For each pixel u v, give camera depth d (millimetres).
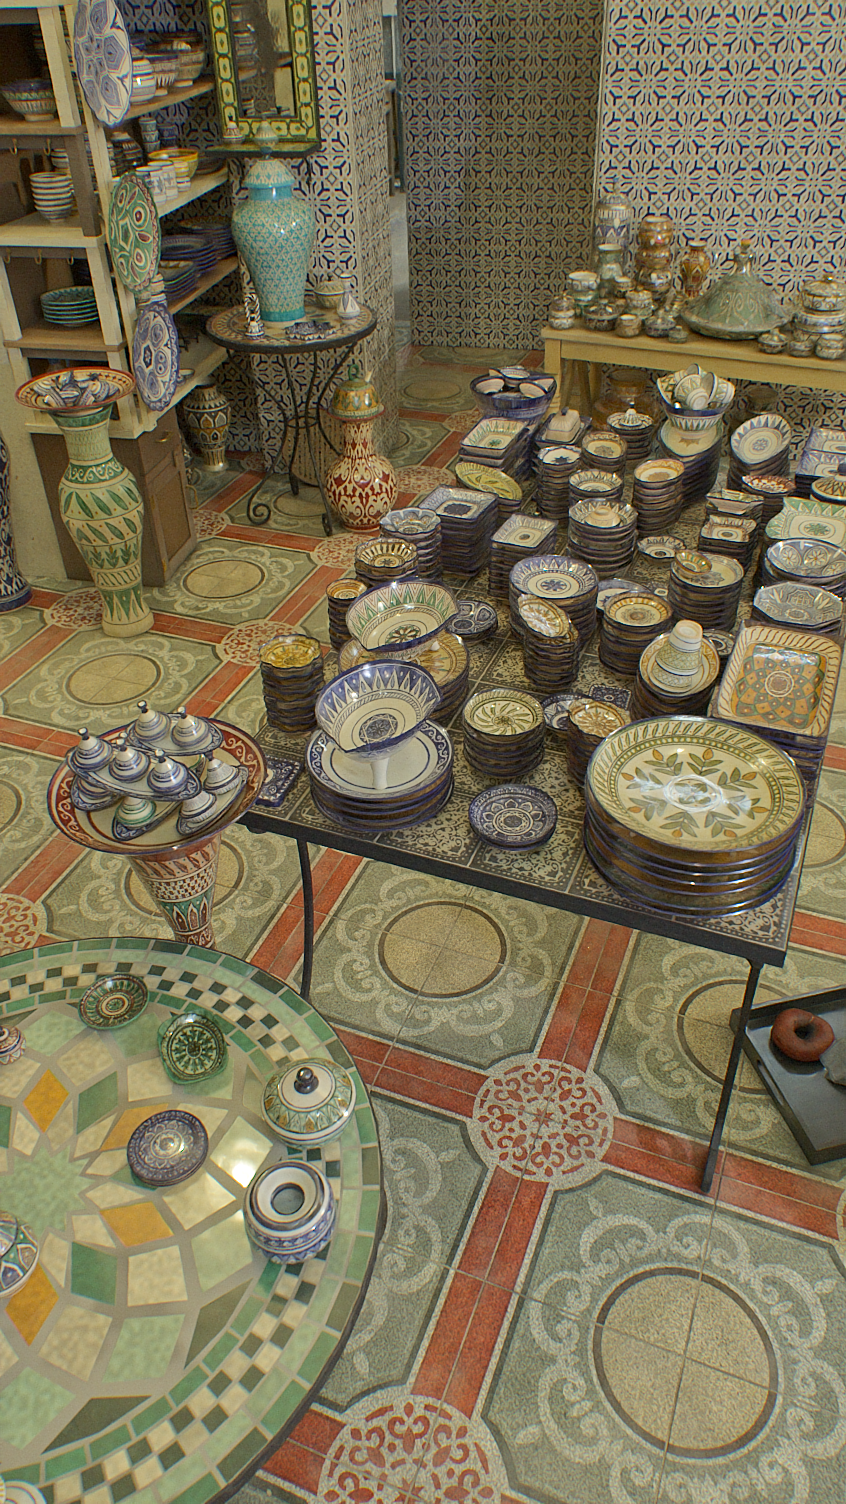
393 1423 1629
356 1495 1556
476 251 5401
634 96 3778
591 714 1674
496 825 1598
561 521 2422
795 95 3674
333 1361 1170
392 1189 1929
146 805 1492
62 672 3308
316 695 1783
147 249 3192
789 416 4311
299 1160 1274
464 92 4998
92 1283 1235
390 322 4375
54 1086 1447
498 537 2095
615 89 3778
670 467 2369
